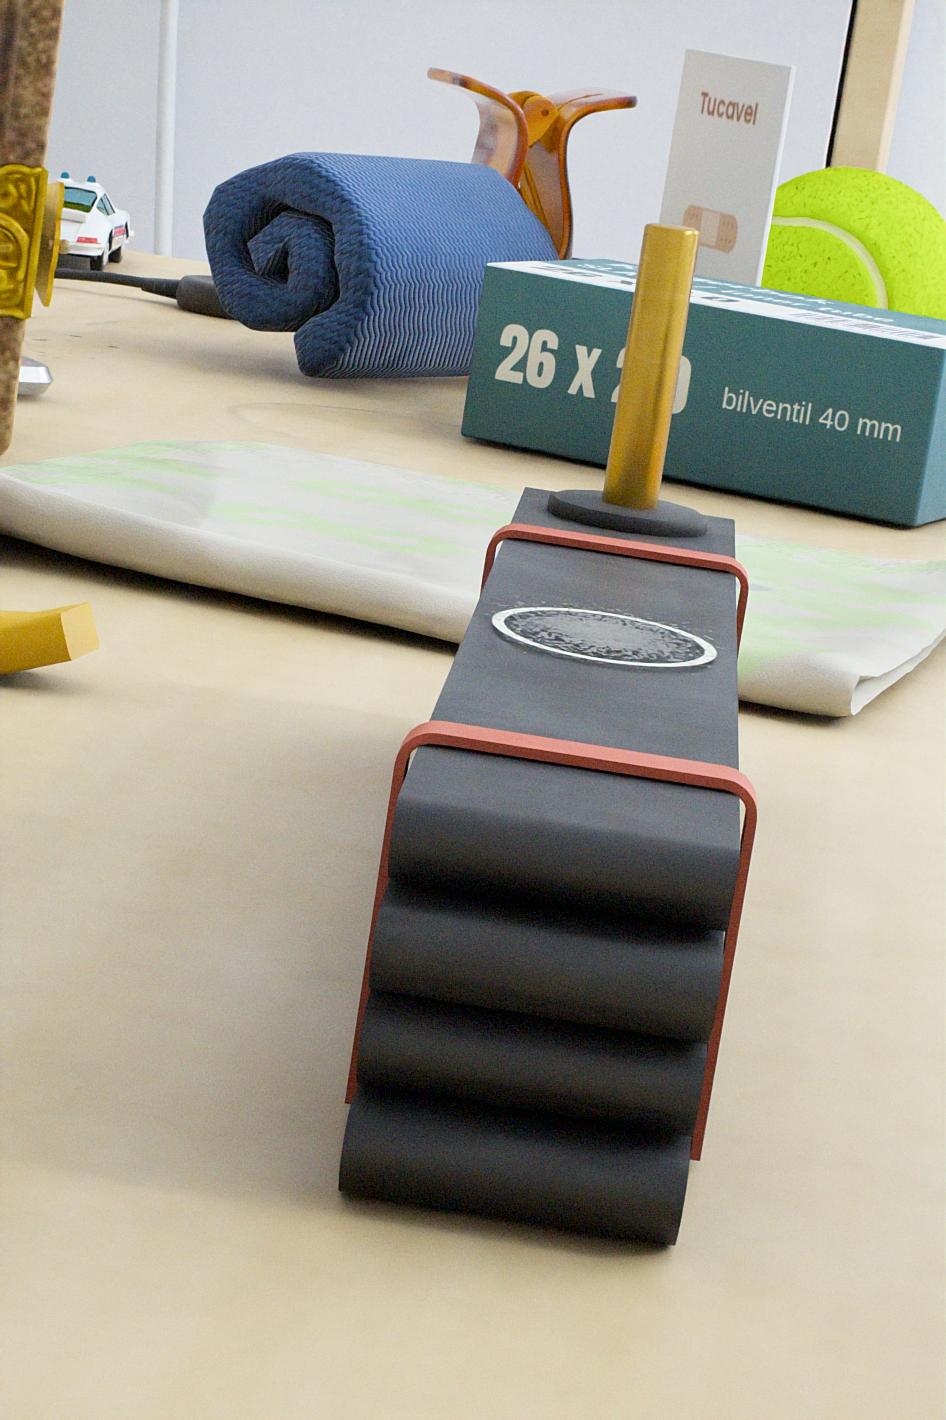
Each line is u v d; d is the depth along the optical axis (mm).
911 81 2009
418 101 1400
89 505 615
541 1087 327
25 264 719
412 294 925
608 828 326
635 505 510
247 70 1405
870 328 834
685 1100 326
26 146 715
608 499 511
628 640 415
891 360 821
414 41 1396
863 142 1385
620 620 433
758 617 652
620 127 1393
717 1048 352
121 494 679
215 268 936
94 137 1416
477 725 361
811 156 1386
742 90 975
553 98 1079
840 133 1386
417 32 1395
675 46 1385
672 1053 328
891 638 641
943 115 2010
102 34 1409
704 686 400
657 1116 328
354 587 601
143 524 612
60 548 620
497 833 325
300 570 604
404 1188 329
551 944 324
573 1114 331
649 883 324
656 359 506
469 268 942
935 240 1021
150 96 1411
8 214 716
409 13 1394
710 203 987
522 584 448
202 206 1416
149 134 1414
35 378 819
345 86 1402
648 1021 325
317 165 916
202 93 1409
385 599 600
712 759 362
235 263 934
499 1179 326
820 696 583
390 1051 327
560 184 1059
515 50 1392
